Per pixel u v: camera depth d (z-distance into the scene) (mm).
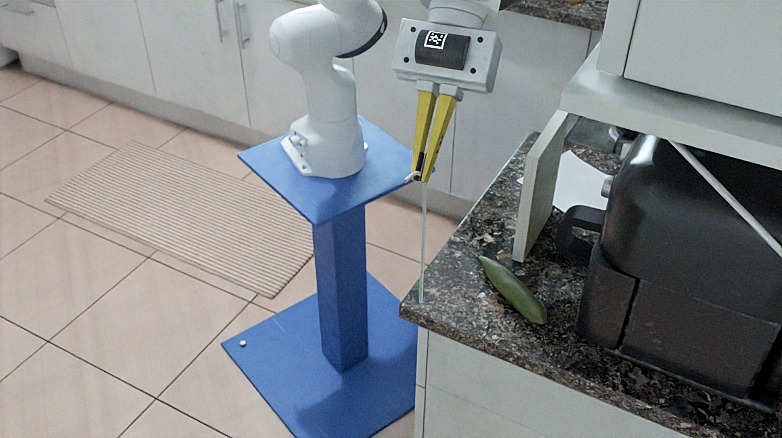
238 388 2154
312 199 1677
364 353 2207
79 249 2611
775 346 994
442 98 821
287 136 1857
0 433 2034
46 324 2341
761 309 906
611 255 989
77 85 3457
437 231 2695
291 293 2450
